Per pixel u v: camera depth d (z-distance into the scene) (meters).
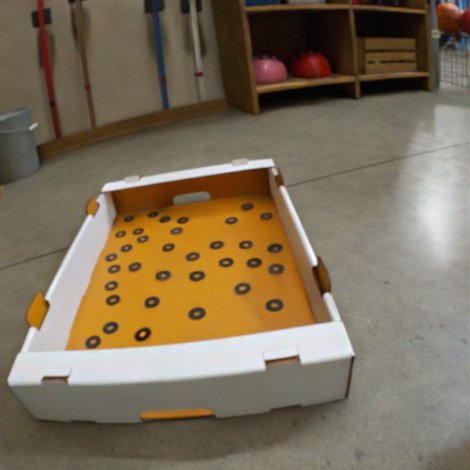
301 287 0.592
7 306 0.641
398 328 0.486
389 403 0.385
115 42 1.649
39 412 0.397
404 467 0.308
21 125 1.307
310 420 0.388
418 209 0.758
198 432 0.392
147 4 1.500
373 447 0.340
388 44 1.714
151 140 1.510
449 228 0.678
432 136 1.179
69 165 1.404
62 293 0.558
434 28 1.858
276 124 1.468
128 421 0.404
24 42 1.476
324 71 1.722
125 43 1.669
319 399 0.399
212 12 1.732
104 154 1.446
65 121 1.742
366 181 0.909
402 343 0.461
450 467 0.290
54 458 0.360
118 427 0.404
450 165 0.946
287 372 0.365
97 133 1.646
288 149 1.182
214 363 0.374
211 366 0.371
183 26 1.723
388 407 0.381
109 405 0.385
